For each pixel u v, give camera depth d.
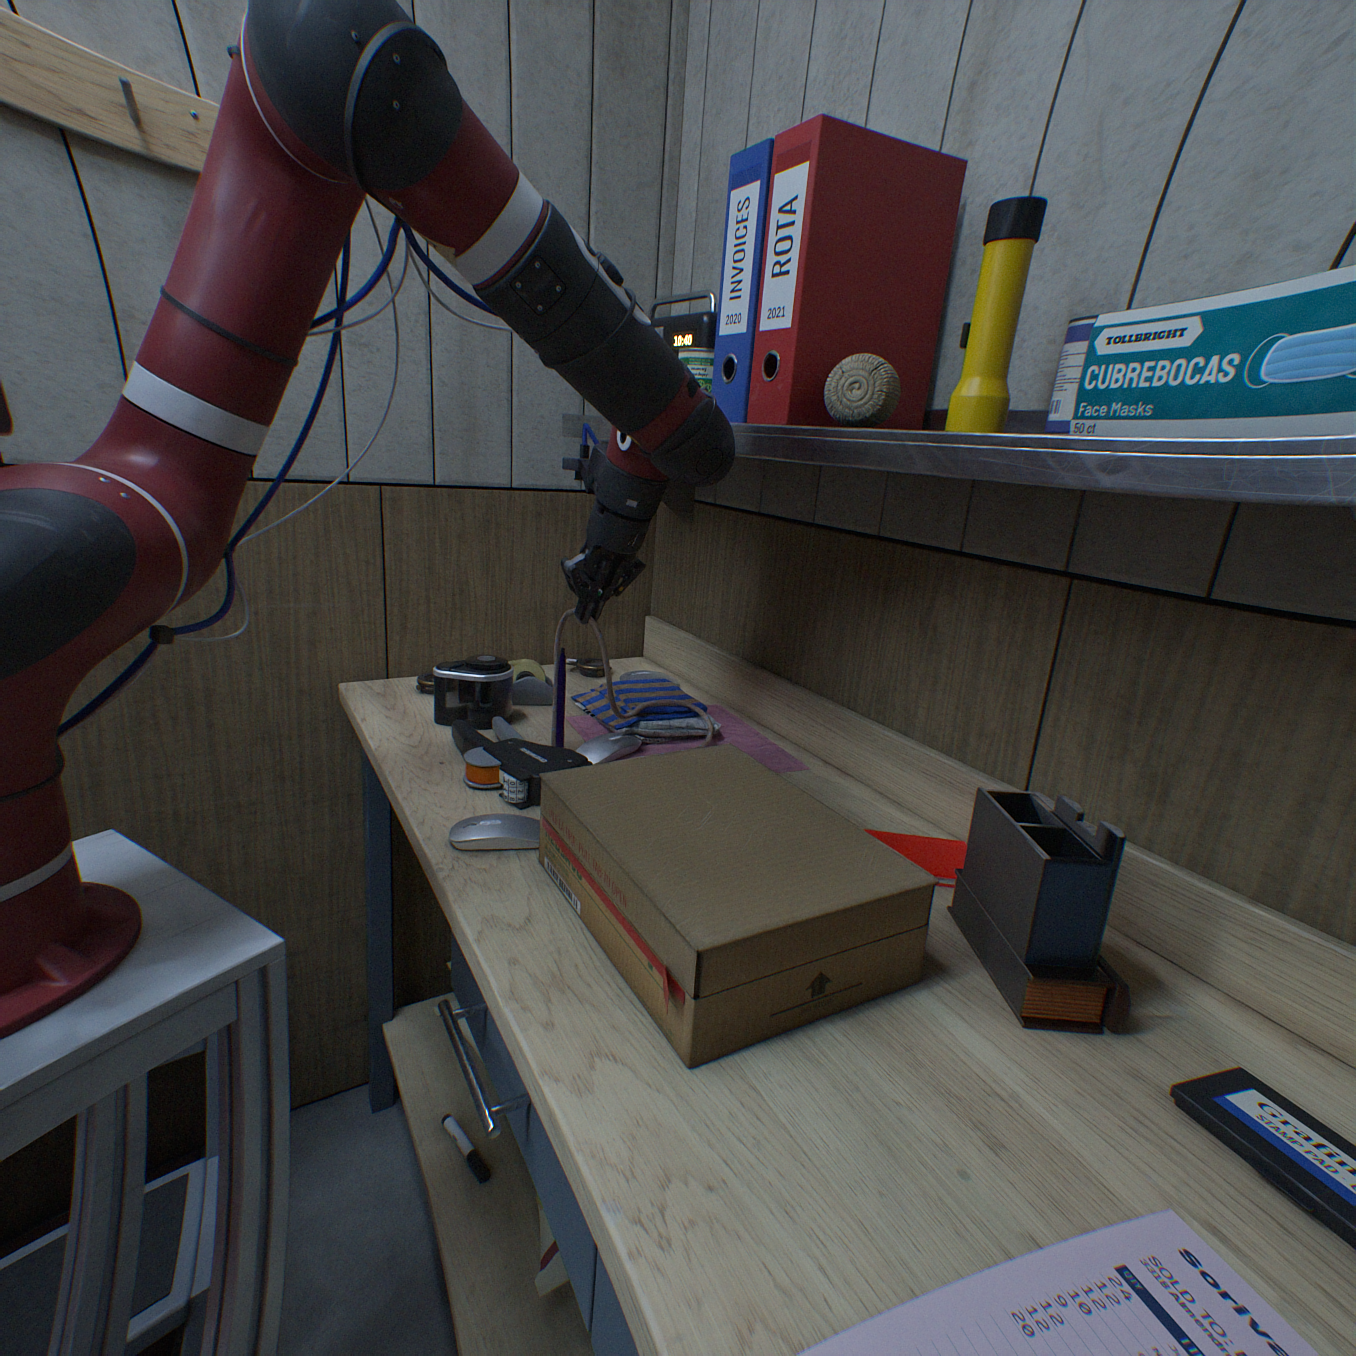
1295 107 0.718
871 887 0.682
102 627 0.588
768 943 0.622
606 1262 0.506
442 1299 1.330
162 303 0.701
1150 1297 0.507
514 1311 1.122
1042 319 0.883
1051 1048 0.671
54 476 0.592
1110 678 0.845
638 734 1.220
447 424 1.404
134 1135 0.935
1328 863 0.712
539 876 0.857
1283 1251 0.554
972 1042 0.669
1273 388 0.554
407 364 1.349
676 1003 0.623
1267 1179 0.594
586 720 1.309
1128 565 0.821
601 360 0.702
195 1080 1.521
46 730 0.598
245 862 1.449
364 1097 1.664
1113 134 0.820
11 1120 0.582
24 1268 1.202
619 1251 0.489
